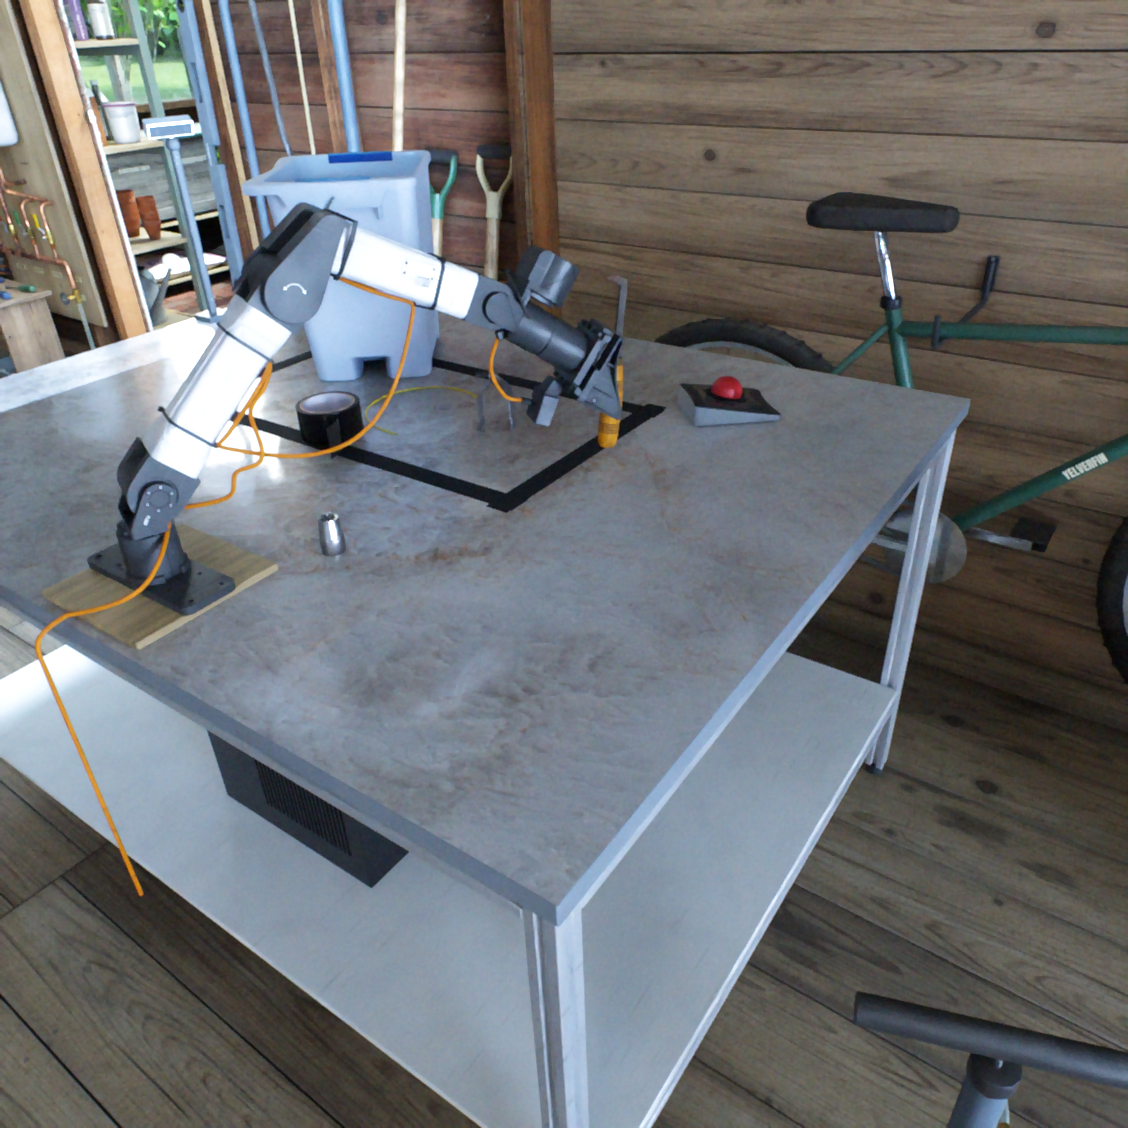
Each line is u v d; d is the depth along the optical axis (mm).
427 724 841
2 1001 1496
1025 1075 1334
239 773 1480
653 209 2186
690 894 1351
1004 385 1889
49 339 3942
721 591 1009
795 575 1031
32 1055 1416
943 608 2202
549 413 1224
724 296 2177
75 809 1544
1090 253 1694
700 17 1922
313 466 1326
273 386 1615
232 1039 1427
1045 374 1833
